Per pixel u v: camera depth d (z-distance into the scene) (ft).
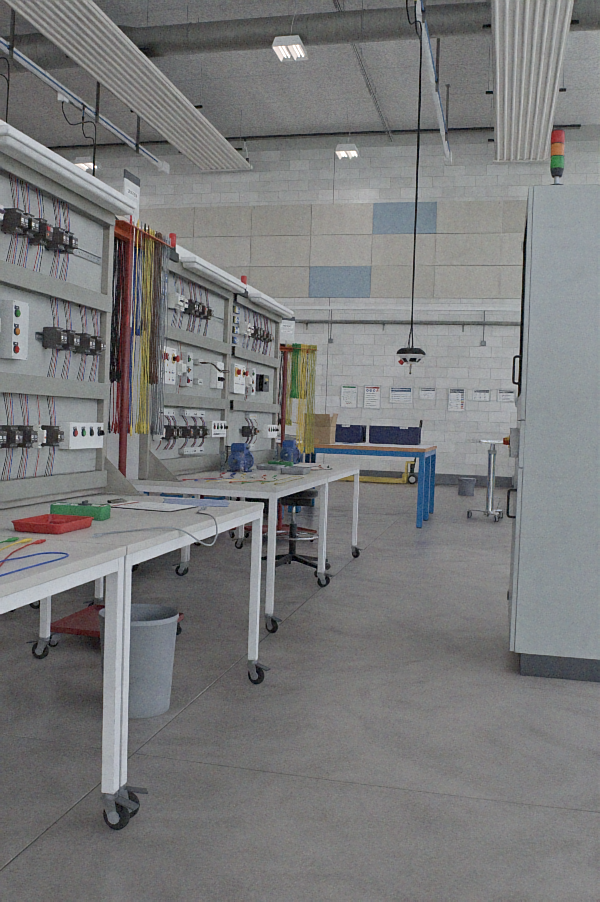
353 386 53.989
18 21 39.395
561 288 12.099
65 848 6.892
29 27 40.018
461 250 52.184
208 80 46.062
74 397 11.261
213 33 37.161
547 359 12.163
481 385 52.176
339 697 11.086
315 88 46.705
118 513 9.651
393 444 33.890
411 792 8.242
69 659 12.326
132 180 13.280
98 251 11.753
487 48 40.738
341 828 7.448
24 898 6.124
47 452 10.651
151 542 7.808
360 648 13.562
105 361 11.902
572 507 12.120
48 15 33.381
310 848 7.070
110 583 7.185
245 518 10.762
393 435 33.999
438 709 10.731
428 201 52.701
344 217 53.819
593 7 33.457
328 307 54.147
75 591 17.089
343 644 13.774
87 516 8.440
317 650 13.355
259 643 13.652
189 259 15.596
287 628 14.713
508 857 7.003
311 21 36.122
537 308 12.181
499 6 31.440
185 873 6.592
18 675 11.459
